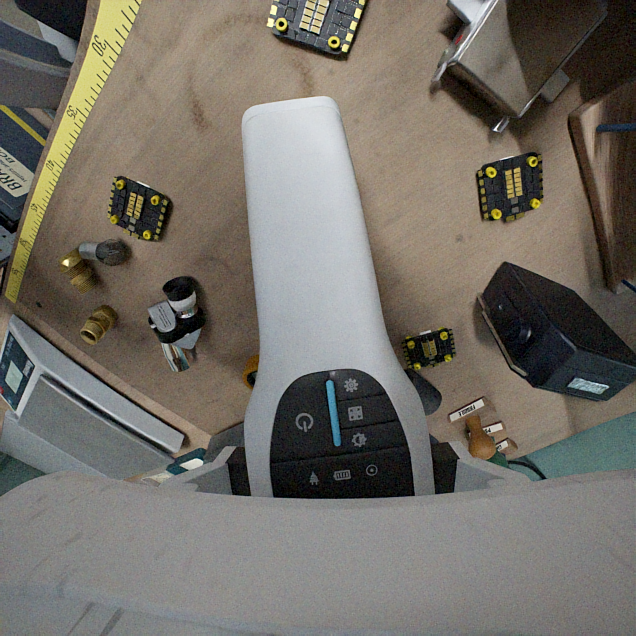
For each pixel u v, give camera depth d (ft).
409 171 0.618
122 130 0.581
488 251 0.719
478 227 0.682
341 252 0.329
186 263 0.811
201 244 0.771
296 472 0.313
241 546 0.184
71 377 1.073
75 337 1.048
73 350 1.100
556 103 0.481
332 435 0.318
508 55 0.382
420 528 0.190
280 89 0.529
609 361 0.484
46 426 1.259
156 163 0.635
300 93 0.533
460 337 0.909
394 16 0.427
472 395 1.087
